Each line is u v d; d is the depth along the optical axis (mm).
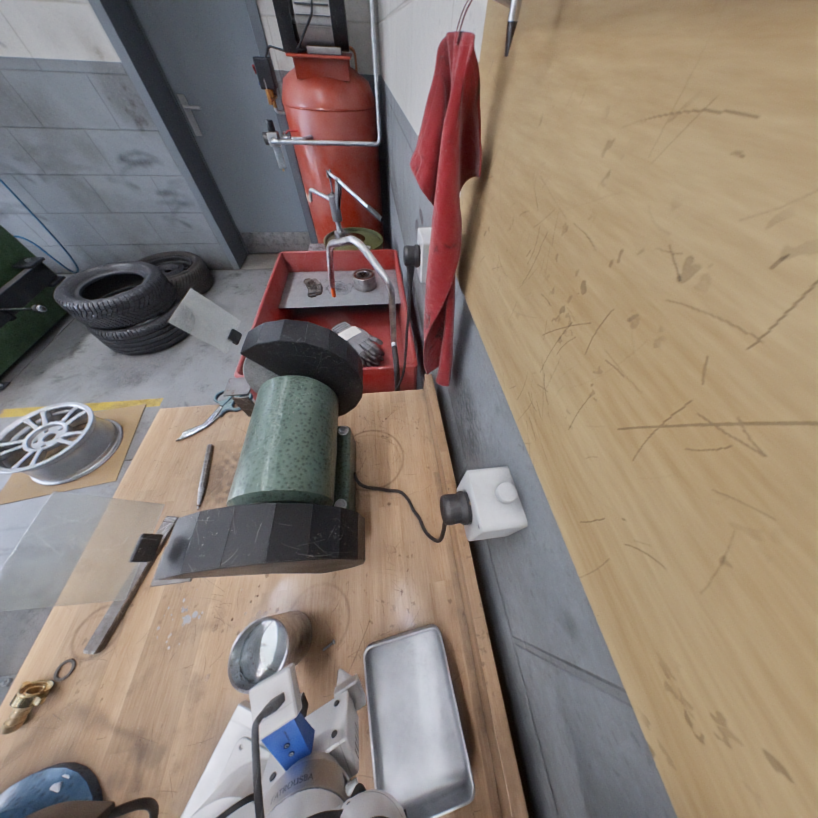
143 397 1748
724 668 96
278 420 360
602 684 183
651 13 102
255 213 2621
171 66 1865
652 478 117
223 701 364
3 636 1049
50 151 1909
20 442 1342
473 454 436
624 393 127
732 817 98
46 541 1246
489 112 241
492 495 285
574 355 159
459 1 332
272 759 249
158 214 2281
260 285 2572
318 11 1270
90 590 430
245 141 2209
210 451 570
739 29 79
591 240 139
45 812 159
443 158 242
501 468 304
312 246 1887
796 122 70
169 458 566
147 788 320
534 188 184
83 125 1830
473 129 240
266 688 230
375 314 1198
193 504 513
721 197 86
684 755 113
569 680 221
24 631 1060
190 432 596
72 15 1500
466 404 451
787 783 82
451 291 352
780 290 75
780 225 74
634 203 115
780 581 80
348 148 1651
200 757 335
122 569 448
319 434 380
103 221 2274
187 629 406
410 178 867
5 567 1181
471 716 364
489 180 253
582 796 217
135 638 398
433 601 438
